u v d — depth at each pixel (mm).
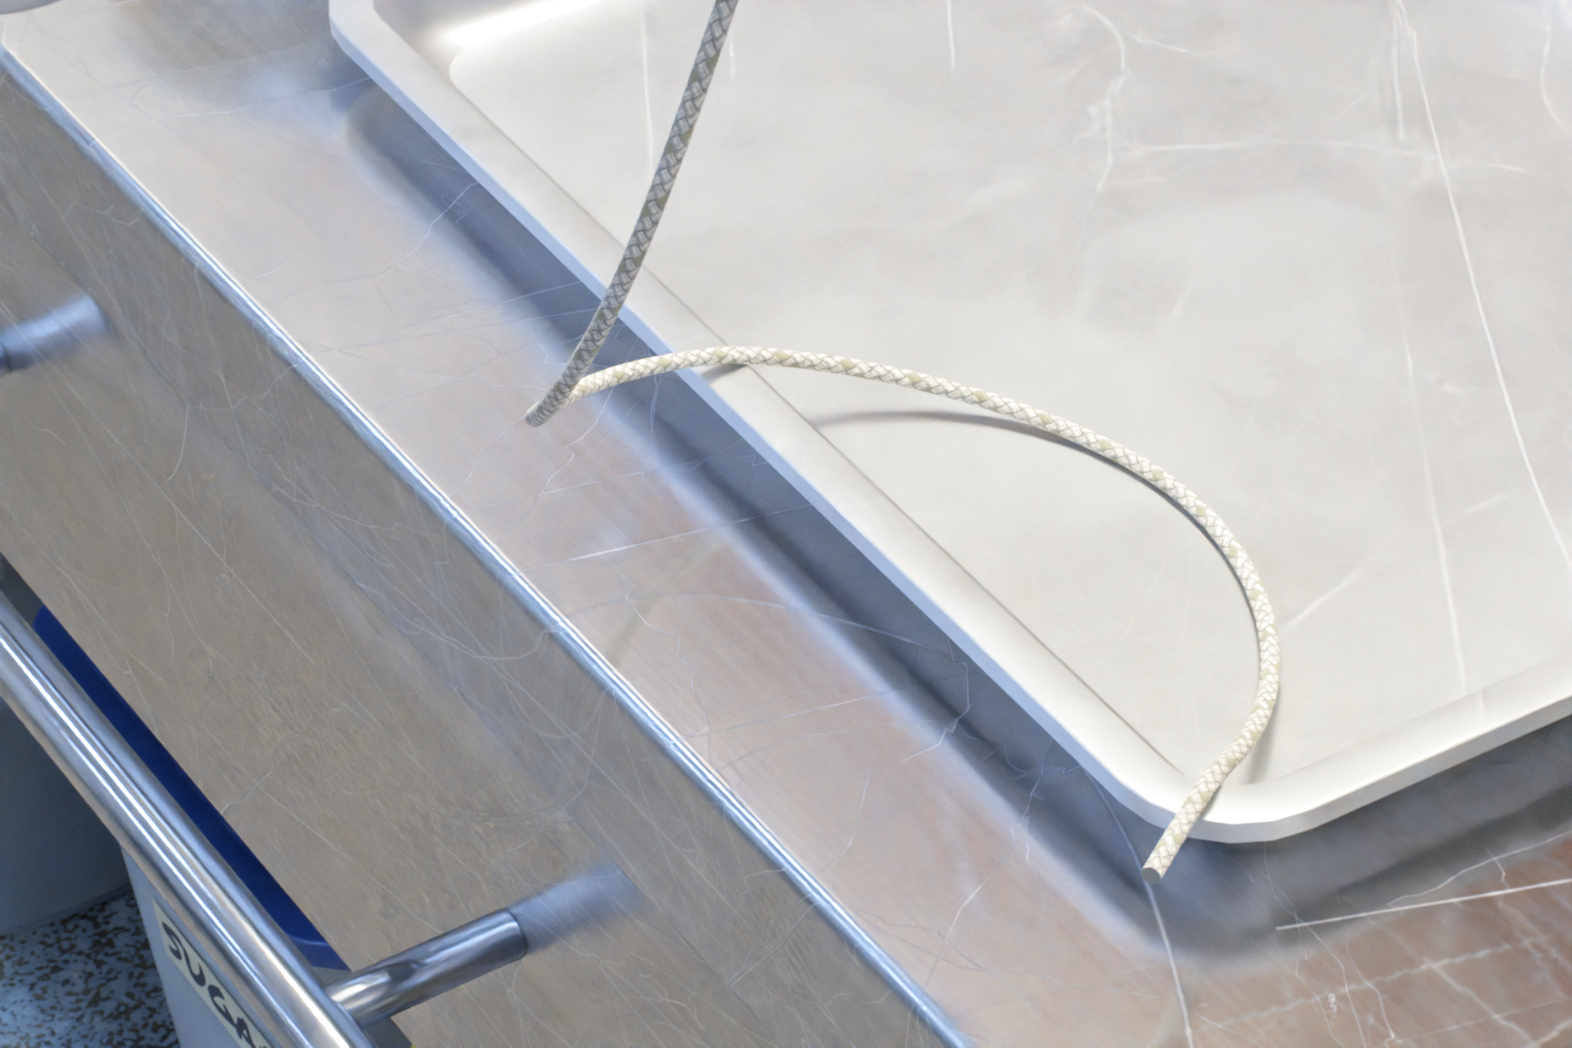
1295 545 667
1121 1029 594
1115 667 647
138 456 850
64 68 778
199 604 853
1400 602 656
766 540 674
